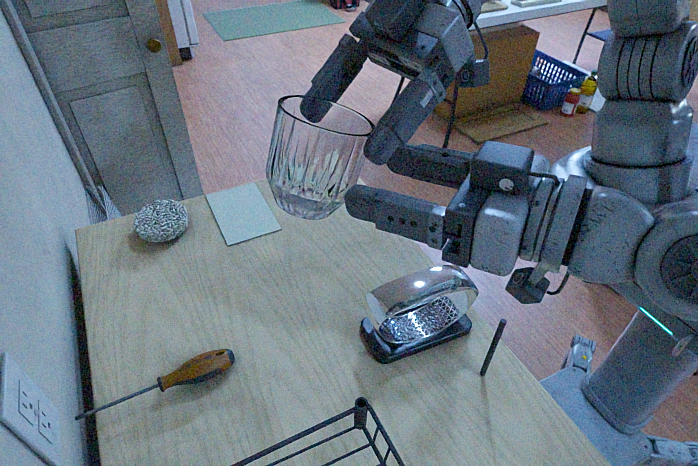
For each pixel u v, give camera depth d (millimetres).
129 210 1420
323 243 782
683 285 268
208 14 4280
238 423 553
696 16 3771
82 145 1234
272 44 3785
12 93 777
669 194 701
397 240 791
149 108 1286
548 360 1656
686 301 270
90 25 1085
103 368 604
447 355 626
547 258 308
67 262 766
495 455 531
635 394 1115
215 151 2613
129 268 734
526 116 2942
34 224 652
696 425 1489
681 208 284
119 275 723
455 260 333
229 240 780
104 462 518
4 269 490
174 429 547
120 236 787
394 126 367
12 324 463
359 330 654
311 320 665
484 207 307
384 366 613
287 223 818
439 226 323
